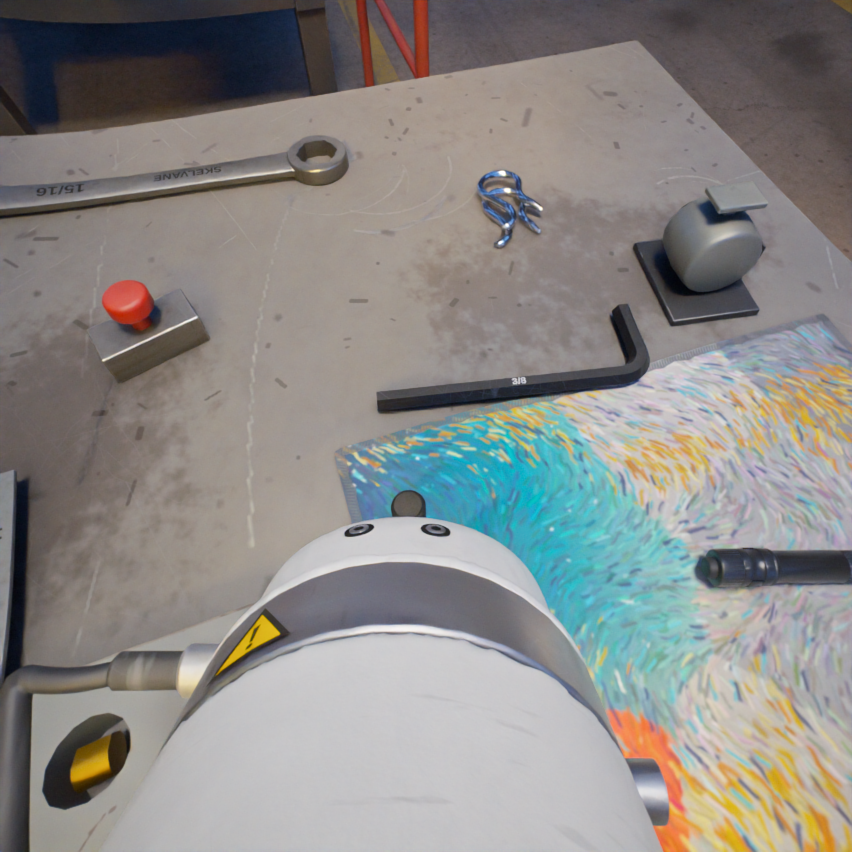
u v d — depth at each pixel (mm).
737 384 303
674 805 206
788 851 202
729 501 268
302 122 425
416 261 350
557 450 281
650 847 67
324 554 136
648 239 362
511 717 68
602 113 434
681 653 233
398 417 292
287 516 263
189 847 53
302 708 66
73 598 243
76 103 1996
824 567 235
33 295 333
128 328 296
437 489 270
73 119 1950
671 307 325
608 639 235
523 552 254
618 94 447
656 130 423
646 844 66
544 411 293
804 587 247
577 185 389
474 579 98
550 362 311
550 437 285
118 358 289
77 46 2169
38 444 282
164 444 282
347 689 68
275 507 265
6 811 114
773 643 235
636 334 308
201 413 292
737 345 316
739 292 332
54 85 2041
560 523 261
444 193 384
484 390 288
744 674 229
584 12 2379
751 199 291
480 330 322
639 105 439
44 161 396
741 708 223
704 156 407
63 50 2150
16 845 113
